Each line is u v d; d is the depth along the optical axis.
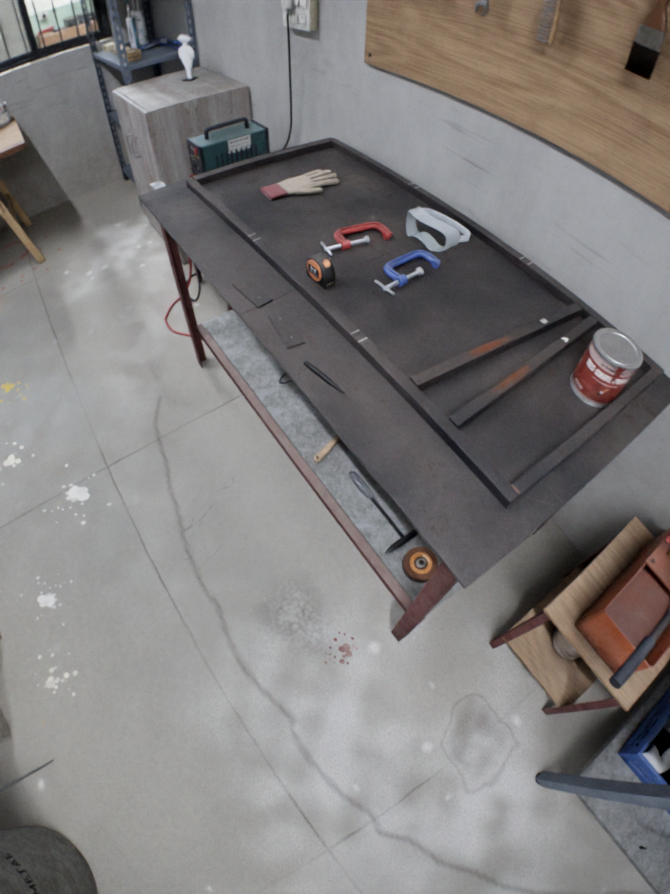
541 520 0.759
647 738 0.959
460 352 0.958
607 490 1.311
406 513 0.766
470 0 0.811
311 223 1.209
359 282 1.072
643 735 0.993
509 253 1.127
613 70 0.676
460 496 0.783
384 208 1.259
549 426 0.862
